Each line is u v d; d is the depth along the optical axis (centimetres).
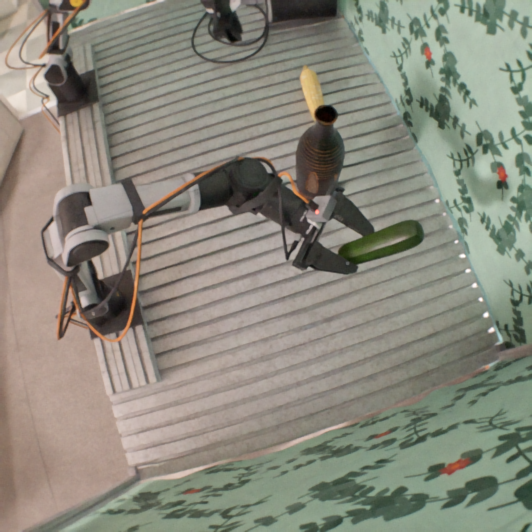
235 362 95.0
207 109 112.8
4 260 198.2
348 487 41.5
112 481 169.2
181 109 113.1
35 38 239.8
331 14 116.7
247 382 94.9
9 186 209.6
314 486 46.3
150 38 121.3
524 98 61.7
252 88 114.1
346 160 107.1
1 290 194.0
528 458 28.2
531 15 51.9
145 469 89.0
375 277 98.9
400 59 99.3
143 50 120.0
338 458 58.1
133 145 110.7
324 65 115.6
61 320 62.8
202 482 70.7
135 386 90.2
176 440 90.9
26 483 168.8
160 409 92.8
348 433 78.6
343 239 101.6
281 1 112.1
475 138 80.8
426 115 97.4
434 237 101.0
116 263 97.8
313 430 90.4
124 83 116.8
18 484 168.6
